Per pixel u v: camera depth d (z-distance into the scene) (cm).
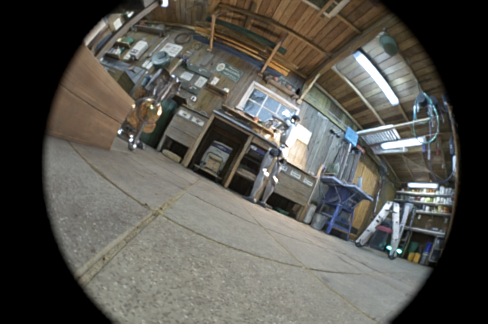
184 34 255.4
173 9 197.9
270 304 14.2
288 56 283.4
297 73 313.4
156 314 6.4
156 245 16.2
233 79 280.1
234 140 275.0
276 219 127.5
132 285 7.7
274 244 45.6
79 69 13.5
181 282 12.2
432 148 190.0
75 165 16.2
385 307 13.5
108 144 40.5
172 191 48.2
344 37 174.1
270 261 30.0
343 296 19.9
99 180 20.1
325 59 246.7
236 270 20.5
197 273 15.3
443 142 154.5
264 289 17.7
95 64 17.9
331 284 25.6
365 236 176.2
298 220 249.1
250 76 289.0
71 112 17.5
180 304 9.0
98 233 10.0
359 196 247.3
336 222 332.4
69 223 7.0
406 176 367.2
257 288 17.4
